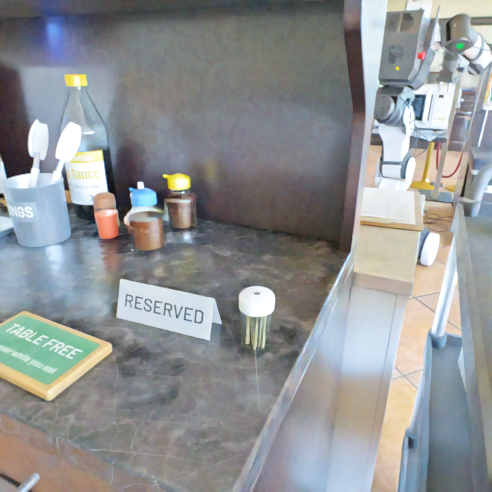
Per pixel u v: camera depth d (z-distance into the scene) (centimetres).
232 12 60.3
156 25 65.9
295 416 43.1
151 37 67.0
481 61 198.0
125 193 82.2
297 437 46.4
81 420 33.5
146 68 69.6
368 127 57.0
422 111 263.0
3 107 86.9
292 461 46.1
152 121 73.1
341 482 95.6
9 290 52.7
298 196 67.2
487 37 553.0
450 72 229.7
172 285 54.0
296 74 59.9
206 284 54.3
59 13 69.6
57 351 39.8
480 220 81.0
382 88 200.5
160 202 79.4
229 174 70.8
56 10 65.7
